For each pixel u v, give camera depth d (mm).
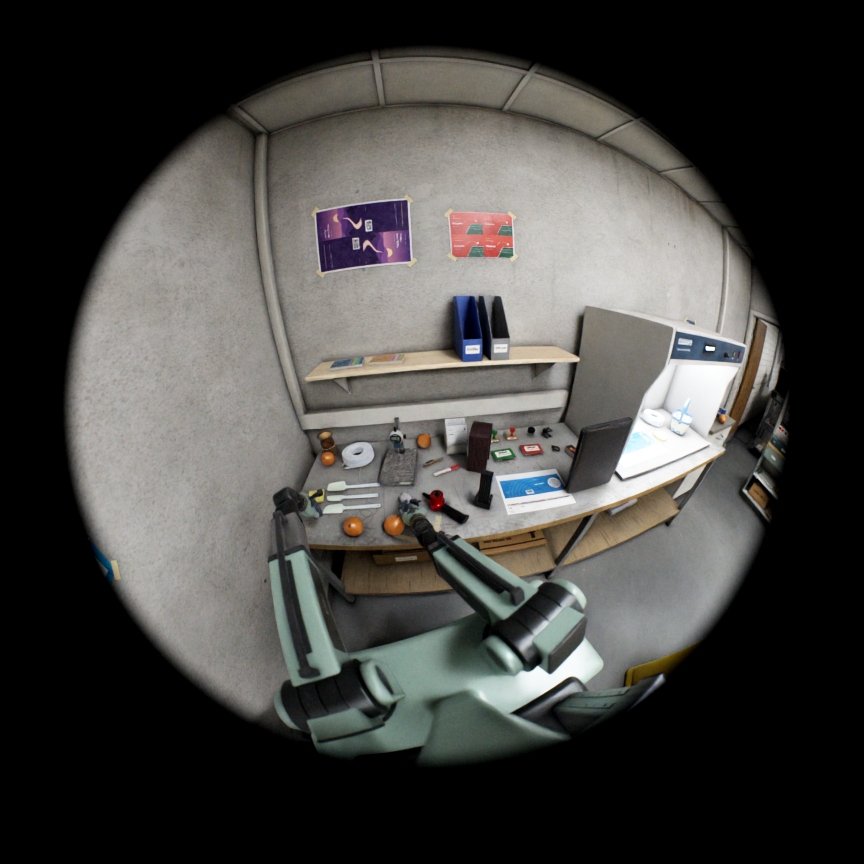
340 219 835
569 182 755
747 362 1221
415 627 1063
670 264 921
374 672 199
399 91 448
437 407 1276
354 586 1137
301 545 399
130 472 276
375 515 895
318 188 745
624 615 840
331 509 911
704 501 1304
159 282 347
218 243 553
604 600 986
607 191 751
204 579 412
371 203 813
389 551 1329
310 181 720
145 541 265
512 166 736
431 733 78
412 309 1071
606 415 980
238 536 630
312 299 1003
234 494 666
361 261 941
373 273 976
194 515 462
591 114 394
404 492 1003
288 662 188
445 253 953
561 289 1045
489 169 749
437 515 883
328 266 936
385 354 1168
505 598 309
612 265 967
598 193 766
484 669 274
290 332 1067
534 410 1390
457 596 1234
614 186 727
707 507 1232
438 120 606
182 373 483
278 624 244
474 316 998
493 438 1272
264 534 783
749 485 1047
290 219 800
